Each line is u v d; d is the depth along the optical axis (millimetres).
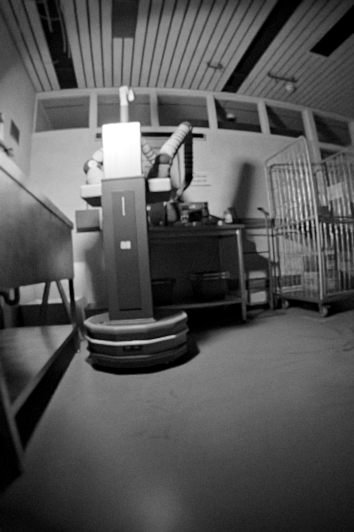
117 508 505
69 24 1693
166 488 575
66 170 2674
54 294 2671
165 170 1674
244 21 1812
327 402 900
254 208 3081
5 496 496
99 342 1421
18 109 2108
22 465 612
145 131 2821
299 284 3211
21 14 1450
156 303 2405
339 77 2489
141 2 1577
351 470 530
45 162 2626
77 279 2716
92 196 1522
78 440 791
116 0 1529
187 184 2116
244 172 3055
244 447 721
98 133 2661
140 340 1393
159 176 1659
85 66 2293
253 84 2803
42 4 1499
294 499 484
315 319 2281
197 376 1321
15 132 2075
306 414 848
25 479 574
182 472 635
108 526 448
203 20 1815
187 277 2938
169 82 2746
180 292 2925
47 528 421
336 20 1642
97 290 2759
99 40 1957
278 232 3145
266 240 3114
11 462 592
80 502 516
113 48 2093
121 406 1041
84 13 1605
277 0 1630
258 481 568
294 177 3190
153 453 727
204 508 499
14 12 1495
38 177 2617
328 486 499
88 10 1678
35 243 971
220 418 907
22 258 823
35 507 479
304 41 2007
